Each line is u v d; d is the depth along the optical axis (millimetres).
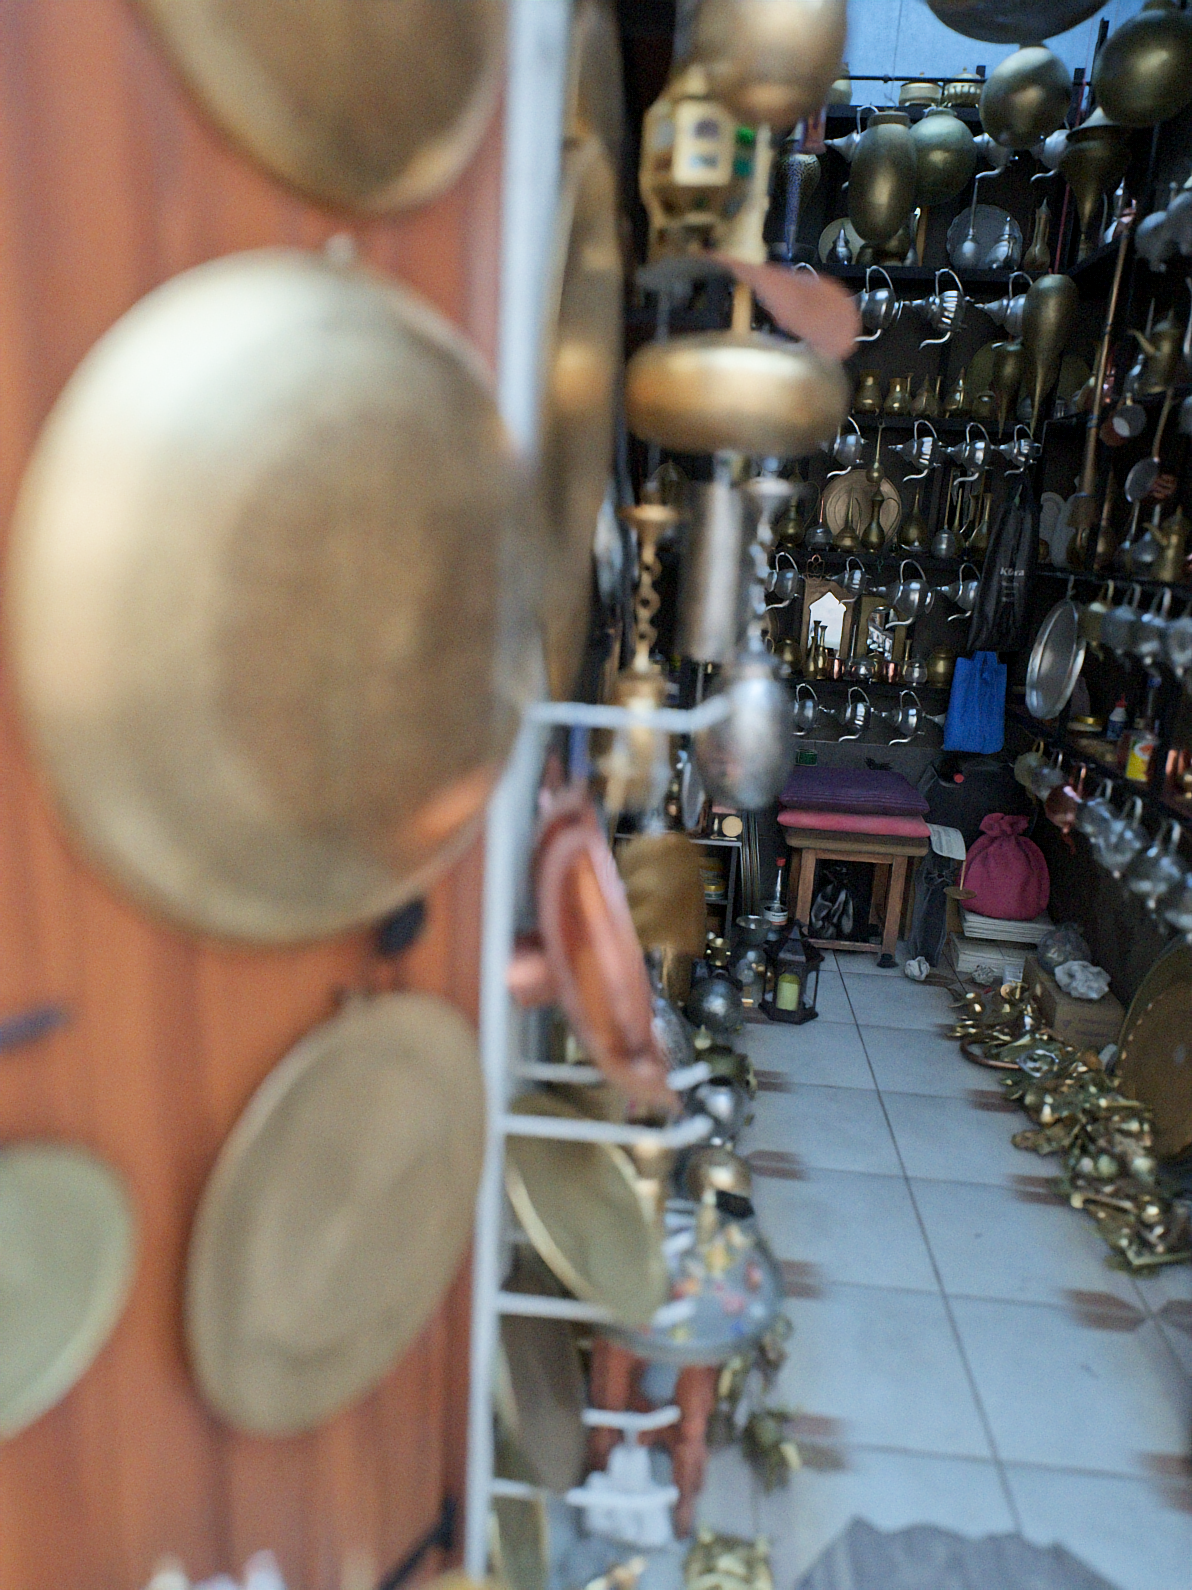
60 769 728
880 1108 2854
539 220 1140
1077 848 3633
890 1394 1913
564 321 1134
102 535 698
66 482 688
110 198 702
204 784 850
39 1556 844
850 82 3509
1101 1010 3134
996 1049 3116
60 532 688
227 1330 930
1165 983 2844
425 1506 1334
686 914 1281
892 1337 2048
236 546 749
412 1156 1132
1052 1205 2480
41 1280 769
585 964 1119
